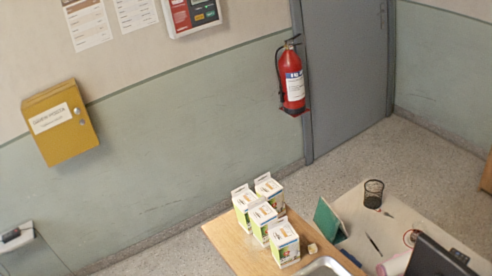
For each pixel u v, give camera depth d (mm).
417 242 758
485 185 2024
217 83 2076
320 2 2219
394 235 1202
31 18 1357
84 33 1541
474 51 2147
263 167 2566
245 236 1038
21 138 1545
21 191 1638
